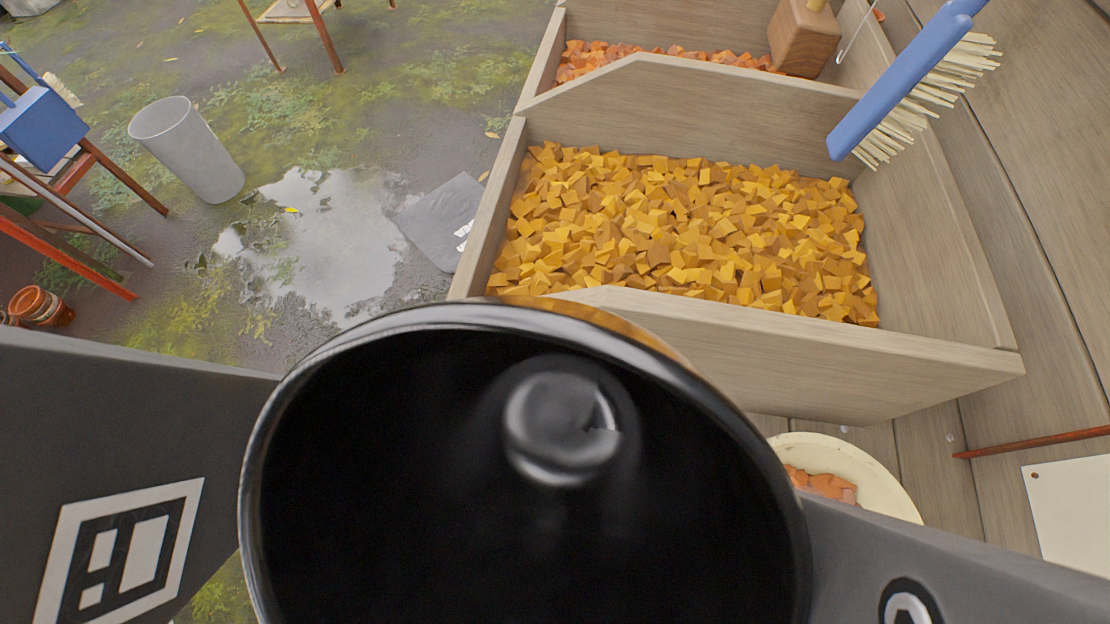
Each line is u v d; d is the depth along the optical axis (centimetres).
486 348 10.1
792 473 35.3
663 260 41.0
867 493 34.9
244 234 158.4
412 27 230.2
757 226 45.5
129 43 232.8
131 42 233.3
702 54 63.1
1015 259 38.4
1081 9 32.5
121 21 248.1
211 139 148.9
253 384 5.5
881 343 26.3
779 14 52.2
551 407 11.9
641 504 10.3
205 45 227.4
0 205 105.1
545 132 51.1
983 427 39.3
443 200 166.1
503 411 11.9
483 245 40.4
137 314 140.9
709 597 6.8
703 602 6.9
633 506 10.4
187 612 99.0
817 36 46.7
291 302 144.4
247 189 169.8
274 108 195.4
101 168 177.2
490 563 9.6
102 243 155.2
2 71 100.0
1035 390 34.4
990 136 42.7
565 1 61.5
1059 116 34.6
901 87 28.7
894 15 62.0
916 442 41.7
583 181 47.1
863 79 47.5
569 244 44.0
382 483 8.6
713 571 7.0
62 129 113.9
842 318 40.3
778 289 40.6
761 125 44.4
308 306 143.8
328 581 6.7
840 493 34.5
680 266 41.1
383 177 172.5
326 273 150.2
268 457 5.4
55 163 114.7
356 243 156.5
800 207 44.4
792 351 28.4
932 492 39.2
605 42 65.3
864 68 47.4
